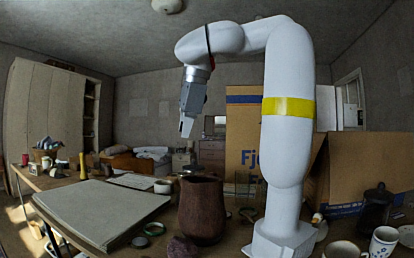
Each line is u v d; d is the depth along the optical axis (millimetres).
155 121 4043
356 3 1114
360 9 1177
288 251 256
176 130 3911
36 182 658
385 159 364
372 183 362
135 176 992
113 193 621
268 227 324
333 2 1270
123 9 1615
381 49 1301
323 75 3132
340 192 389
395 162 347
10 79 1217
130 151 3875
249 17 1939
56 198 448
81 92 2737
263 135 243
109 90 4204
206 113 3746
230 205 646
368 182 368
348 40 1961
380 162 368
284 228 301
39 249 696
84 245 292
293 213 301
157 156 3103
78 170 1083
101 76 3849
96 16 1607
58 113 2236
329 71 3092
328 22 1688
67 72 2334
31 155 1657
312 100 208
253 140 1070
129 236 382
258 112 1063
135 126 4188
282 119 220
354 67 2110
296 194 301
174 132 3923
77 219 363
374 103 1676
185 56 377
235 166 1097
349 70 2296
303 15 1693
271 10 1725
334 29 1803
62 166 1056
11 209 950
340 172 403
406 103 1005
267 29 319
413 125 904
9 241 501
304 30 211
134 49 2807
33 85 1644
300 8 1567
